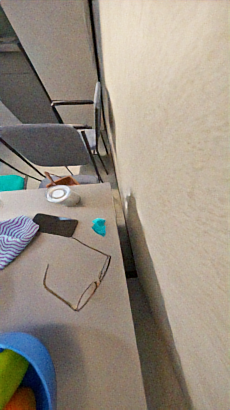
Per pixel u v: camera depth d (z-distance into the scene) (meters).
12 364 0.157
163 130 0.141
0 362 0.156
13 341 0.158
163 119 0.137
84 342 0.196
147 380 0.256
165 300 0.244
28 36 0.810
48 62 0.946
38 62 0.940
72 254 0.266
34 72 1.061
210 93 0.076
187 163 0.109
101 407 0.164
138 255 0.534
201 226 0.104
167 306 0.238
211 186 0.087
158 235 0.221
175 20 0.095
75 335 0.201
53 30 0.796
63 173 1.298
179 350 0.211
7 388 0.141
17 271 0.249
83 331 0.203
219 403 0.121
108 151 1.494
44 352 0.162
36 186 1.204
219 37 0.066
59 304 0.222
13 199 0.343
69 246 0.275
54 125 0.420
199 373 0.152
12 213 0.320
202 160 0.091
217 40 0.067
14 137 0.453
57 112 1.487
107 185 0.369
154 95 0.149
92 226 0.294
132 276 0.736
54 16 0.744
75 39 0.844
